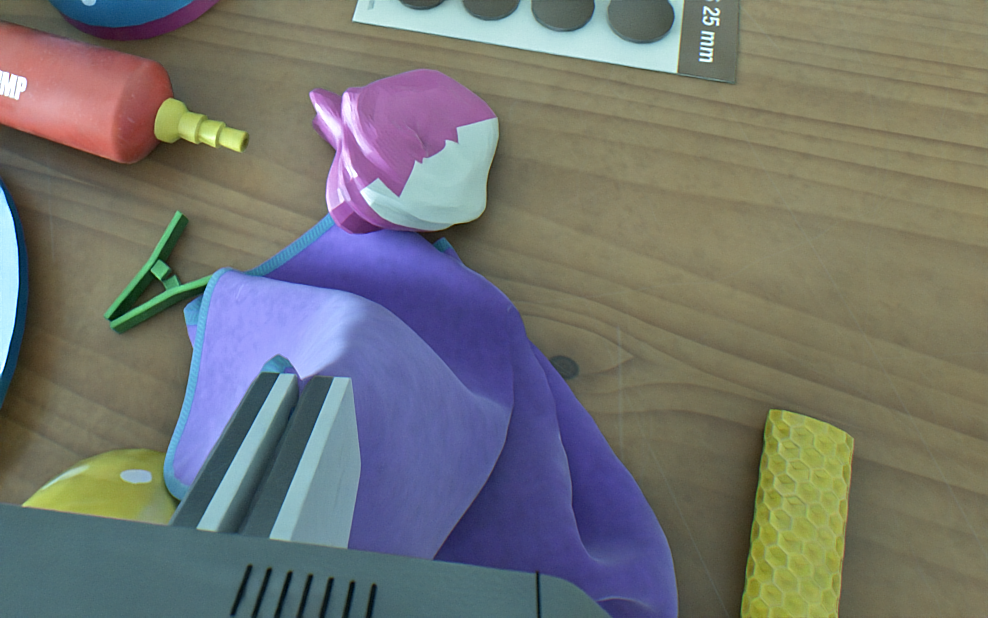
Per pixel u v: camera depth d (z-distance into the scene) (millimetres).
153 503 260
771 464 243
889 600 233
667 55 329
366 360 199
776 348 270
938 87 299
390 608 92
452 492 228
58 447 311
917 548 237
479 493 255
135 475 277
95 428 312
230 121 364
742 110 312
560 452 260
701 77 321
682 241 294
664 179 306
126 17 385
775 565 228
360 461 167
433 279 297
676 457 262
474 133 314
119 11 383
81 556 105
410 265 303
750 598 229
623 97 326
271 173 347
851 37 316
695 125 313
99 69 343
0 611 98
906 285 270
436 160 302
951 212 278
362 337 217
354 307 250
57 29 416
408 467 202
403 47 362
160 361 318
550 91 335
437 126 307
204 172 355
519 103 335
